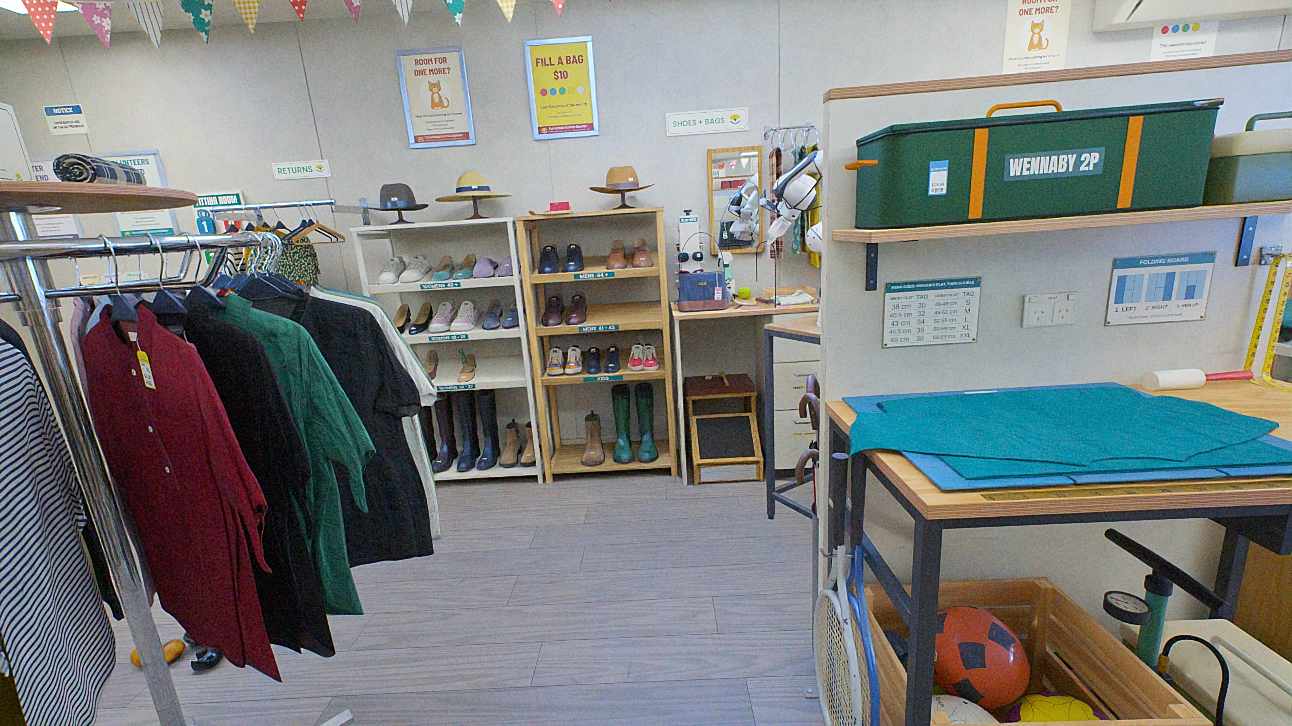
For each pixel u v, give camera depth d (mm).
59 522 900
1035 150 975
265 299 1091
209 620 985
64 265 3058
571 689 1600
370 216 2967
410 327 2830
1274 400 1140
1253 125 1055
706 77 2777
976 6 2684
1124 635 1337
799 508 2247
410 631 1884
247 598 885
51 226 3005
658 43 2744
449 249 3001
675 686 1585
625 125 2836
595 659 1704
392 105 2833
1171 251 1219
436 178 2914
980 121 975
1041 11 2683
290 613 982
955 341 1271
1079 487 850
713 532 2351
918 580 889
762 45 2738
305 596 956
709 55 2753
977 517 853
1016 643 1201
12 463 785
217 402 763
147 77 2824
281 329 920
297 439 852
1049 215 999
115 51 2798
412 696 1616
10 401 825
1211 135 971
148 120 2872
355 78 2806
